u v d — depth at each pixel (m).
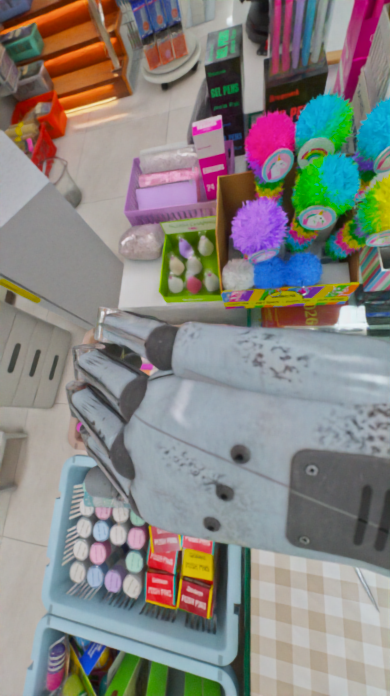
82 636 0.526
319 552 0.076
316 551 0.074
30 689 0.525
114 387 0.096
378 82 0.450
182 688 0.581
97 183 2.102
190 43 2.037
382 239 0.378
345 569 0.434
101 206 2.025
